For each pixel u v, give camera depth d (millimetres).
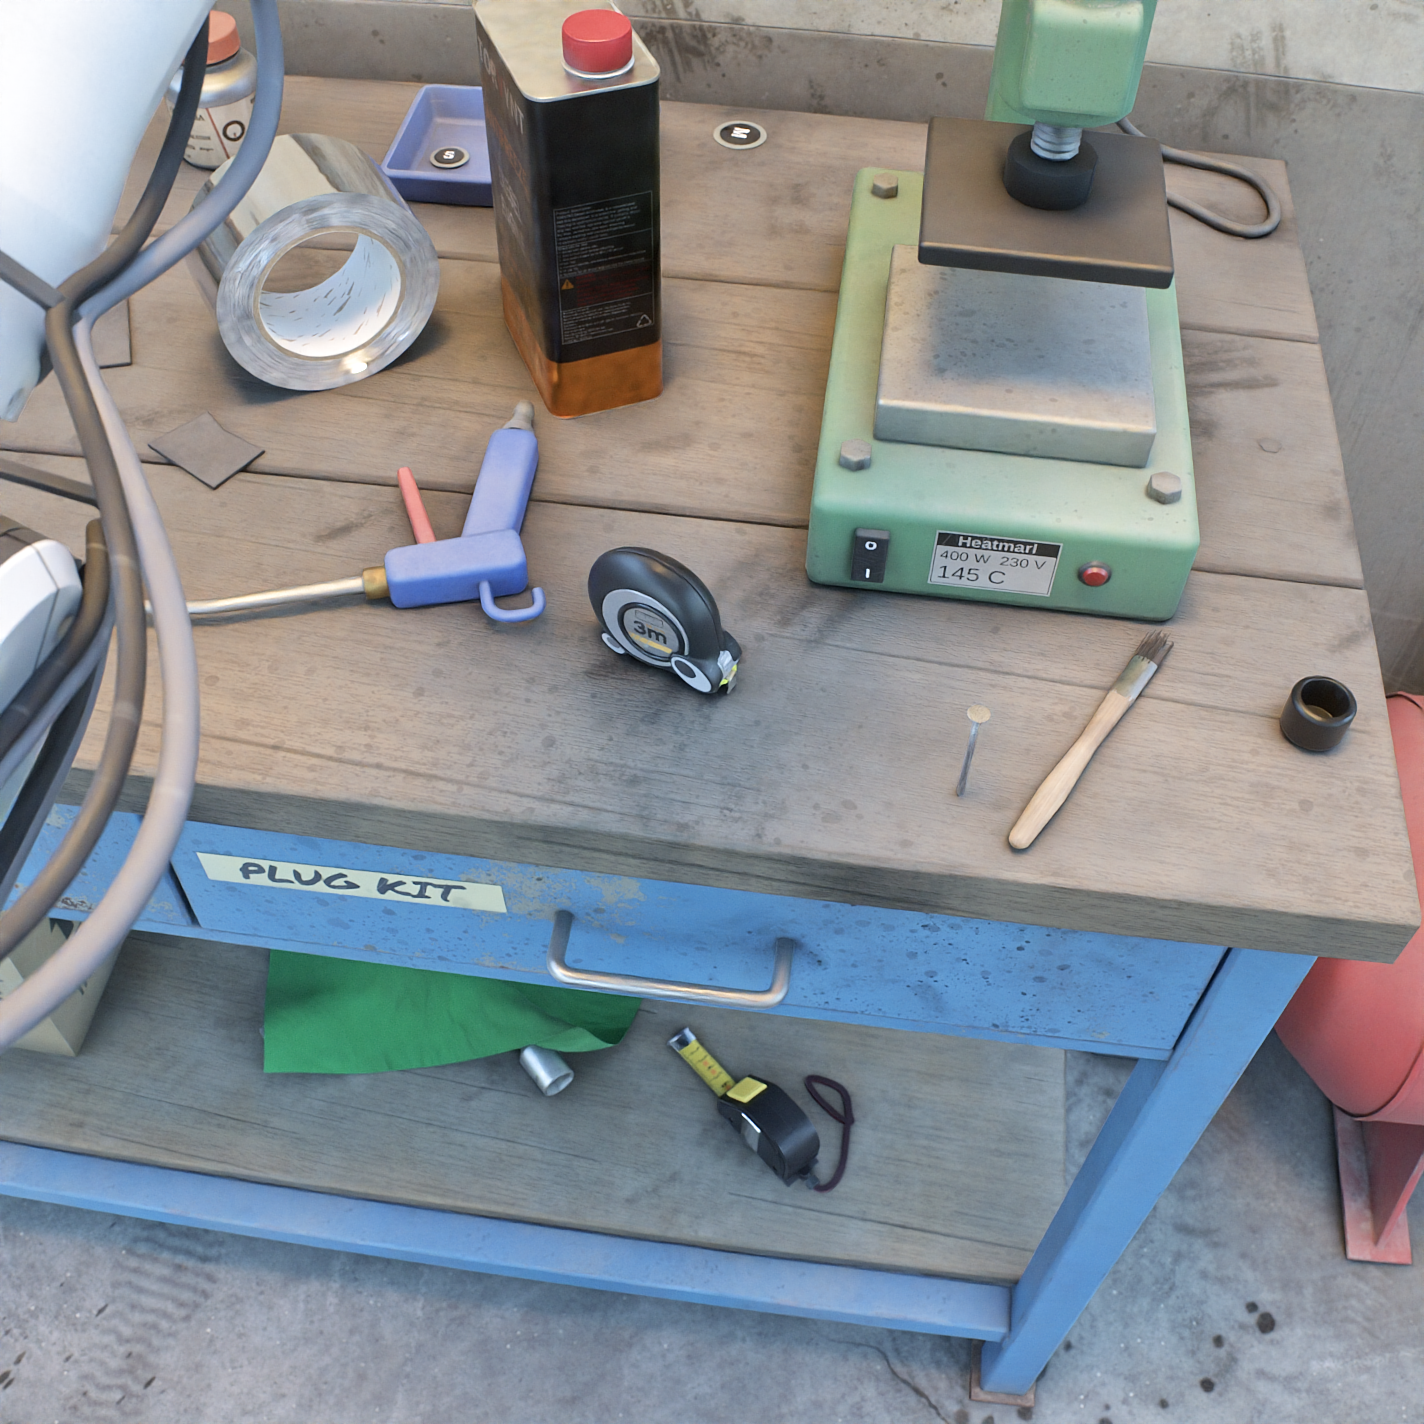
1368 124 1011
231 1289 1384
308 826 712
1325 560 788
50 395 857
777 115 1043
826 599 766
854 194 887
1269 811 690
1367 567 1322
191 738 230
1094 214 687
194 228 286
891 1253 1234
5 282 249
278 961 1383
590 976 759
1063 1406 1328
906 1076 1331
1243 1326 1371
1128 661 744
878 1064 1338
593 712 720
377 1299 1381
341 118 1037
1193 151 1025
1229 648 750
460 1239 1257
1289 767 705
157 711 718
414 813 691
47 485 264
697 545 788
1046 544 724
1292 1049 1252
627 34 702
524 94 699
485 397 857
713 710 722
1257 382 875
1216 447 840
